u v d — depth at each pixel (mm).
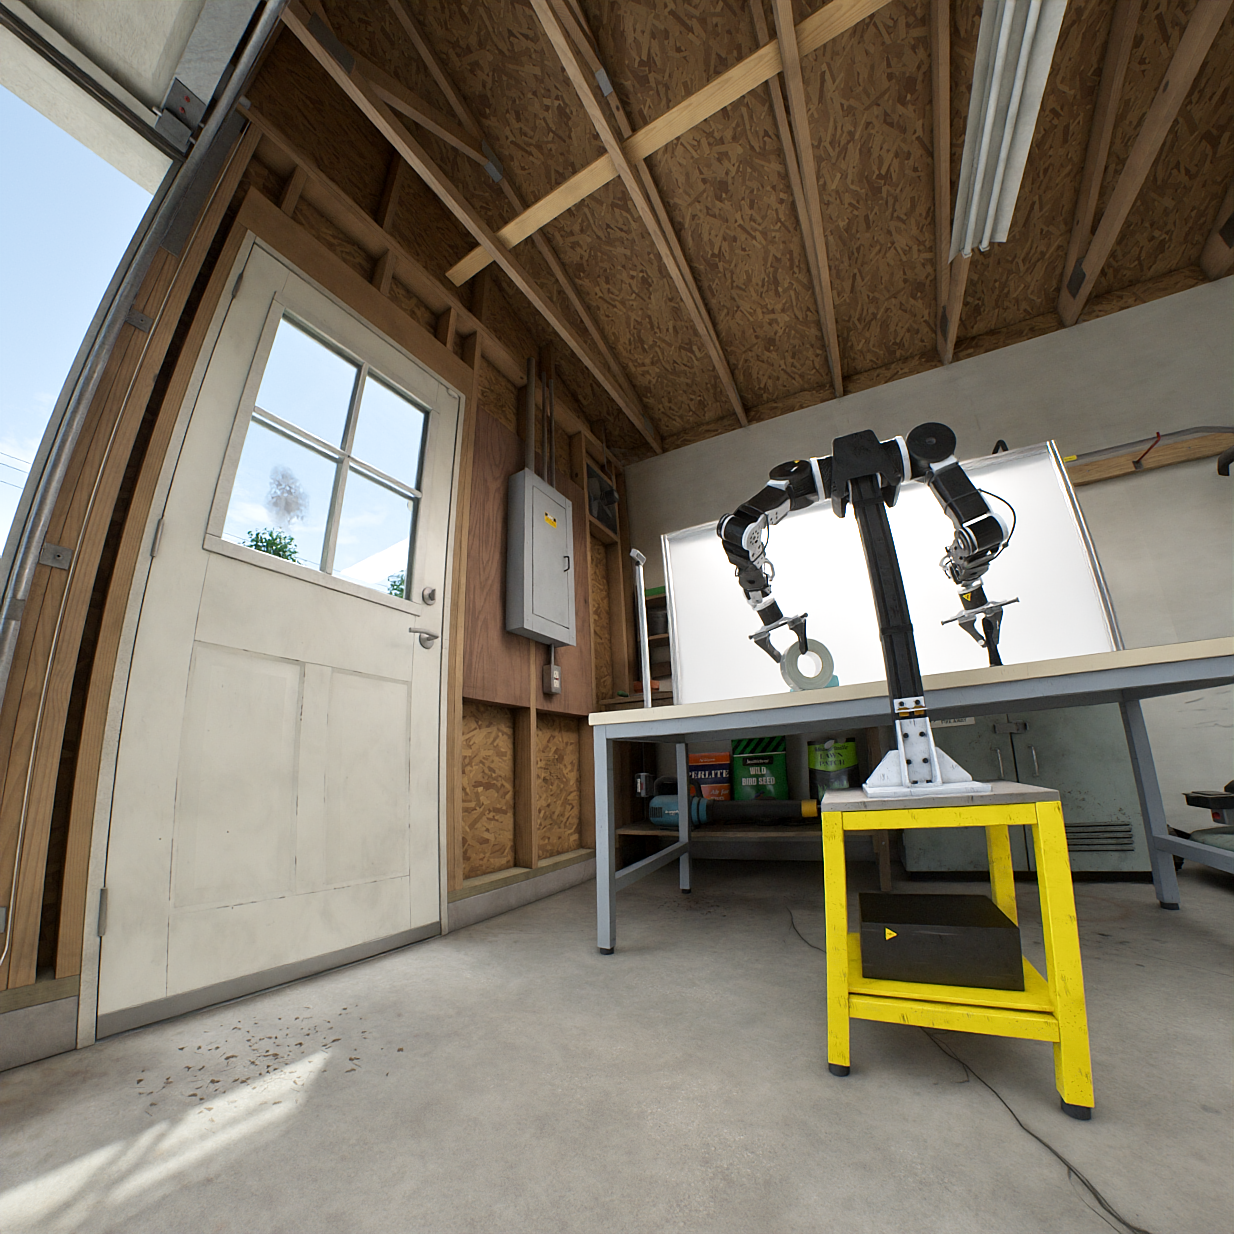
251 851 983
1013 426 1931
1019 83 992
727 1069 682
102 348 767
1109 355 1709
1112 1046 564
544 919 1578
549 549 2090
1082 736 1358
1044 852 547
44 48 717
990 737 1536
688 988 998
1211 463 1453
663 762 2756
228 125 1068
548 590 2035
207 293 1016
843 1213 398
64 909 670
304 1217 410
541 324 2581
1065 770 1372
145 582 869
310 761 1154
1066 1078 472
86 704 756
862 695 1004
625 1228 410
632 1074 691
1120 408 1667
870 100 1435
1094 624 1236
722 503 2826
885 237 1827
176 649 914
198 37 763
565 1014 908
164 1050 672
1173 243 1504
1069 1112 463
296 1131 536
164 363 995
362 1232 399
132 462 927
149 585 880
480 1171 492
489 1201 447
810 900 1560
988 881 1464
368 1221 413
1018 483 1423
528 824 1882
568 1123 580
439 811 1490
